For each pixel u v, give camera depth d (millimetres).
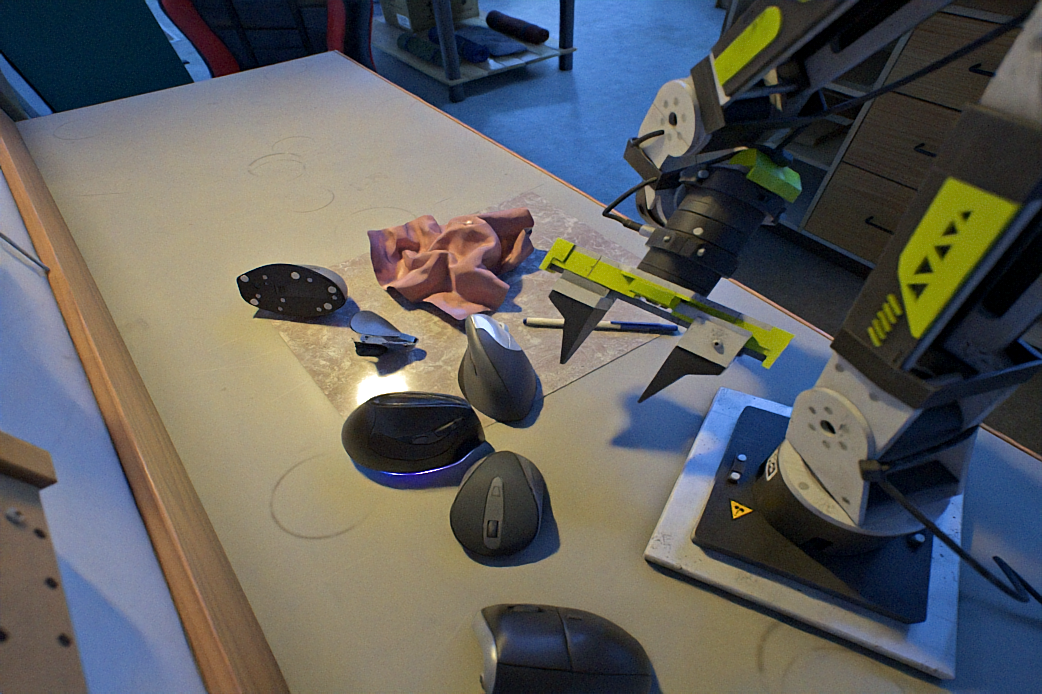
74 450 352
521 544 397
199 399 513
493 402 474
